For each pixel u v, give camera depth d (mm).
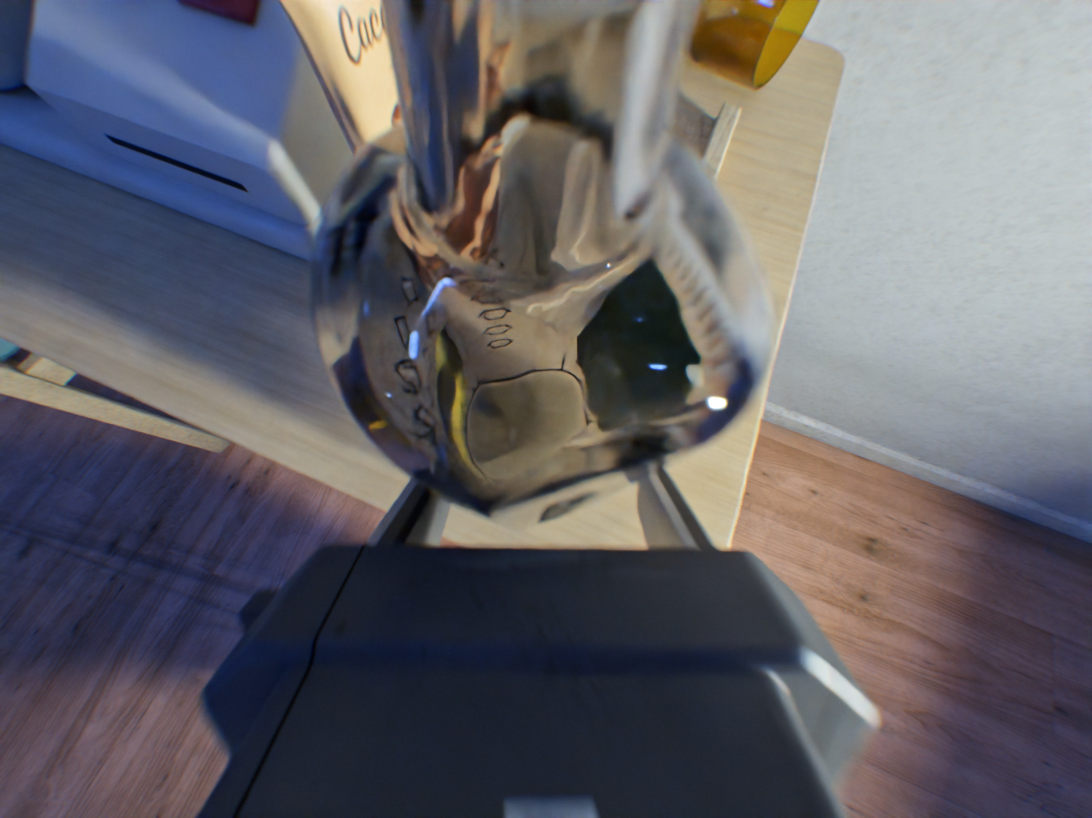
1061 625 856
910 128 391
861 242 511
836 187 464
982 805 754
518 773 50
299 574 79
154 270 262
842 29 349
